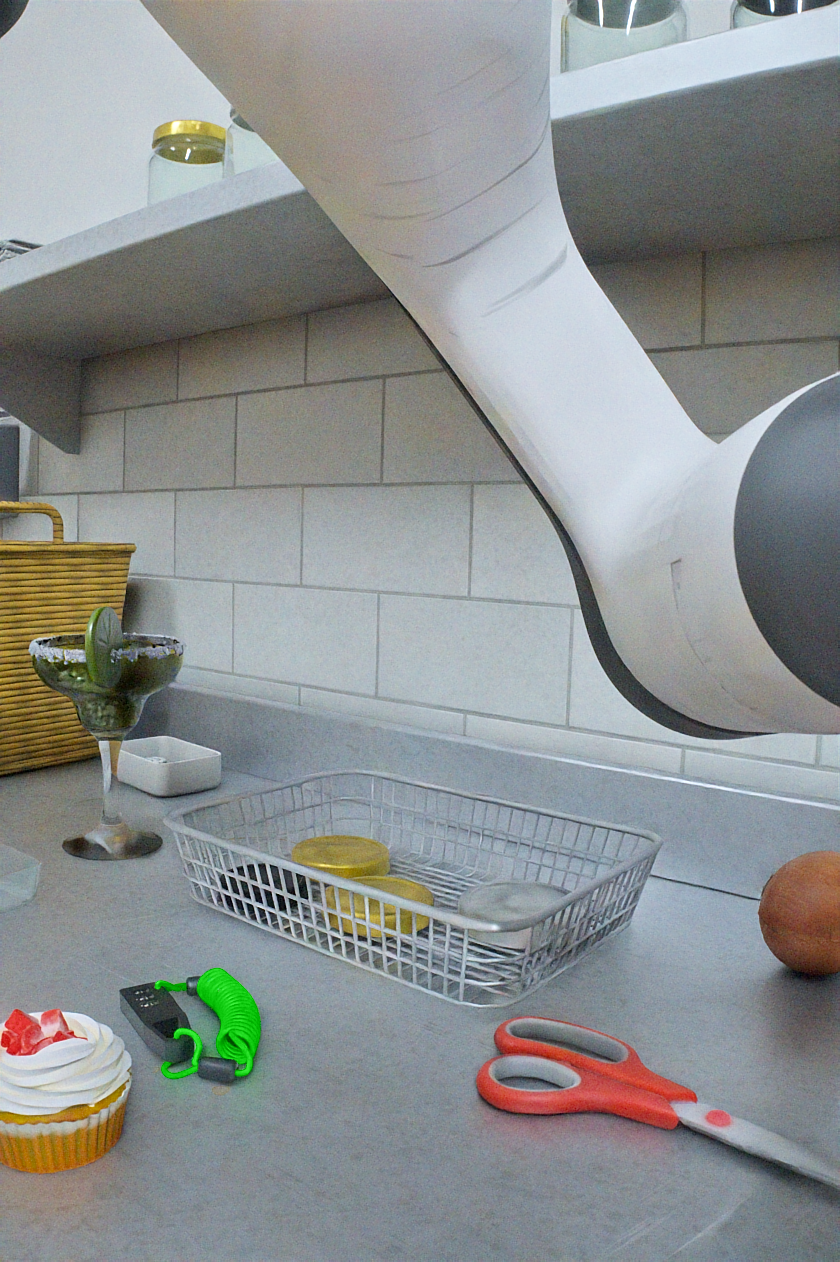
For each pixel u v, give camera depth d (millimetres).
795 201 544
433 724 849
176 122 767
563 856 750
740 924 612
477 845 774
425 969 504
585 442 323
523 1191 347
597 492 326
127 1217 323
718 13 635
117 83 1087
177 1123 384
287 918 614
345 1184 349
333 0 218
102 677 656
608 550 322
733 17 479
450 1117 397
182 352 1030
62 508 1201
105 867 693
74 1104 341
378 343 856
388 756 860
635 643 307
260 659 984
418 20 225
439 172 269
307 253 705
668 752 711
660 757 715
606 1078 410
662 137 467
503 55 246
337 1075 428
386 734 859
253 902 587
